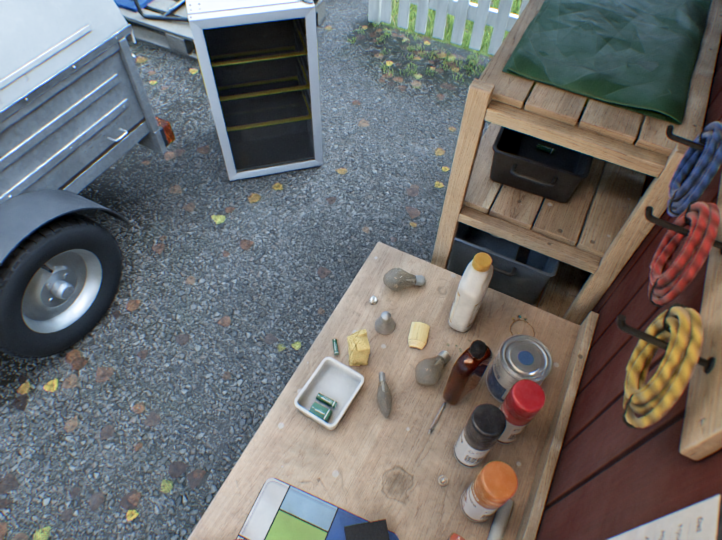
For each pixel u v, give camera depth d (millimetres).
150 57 3262
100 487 1799
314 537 1011
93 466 1838
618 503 655
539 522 975
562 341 1277
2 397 1973
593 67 1112
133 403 1974
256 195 2607
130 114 2099
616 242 1156
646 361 588
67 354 2080
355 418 1151
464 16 3189
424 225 2527
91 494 1785
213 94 2233
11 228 1667
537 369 1088
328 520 1029
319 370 1183
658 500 553
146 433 1908
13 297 1718
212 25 2001
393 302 1328
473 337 1276
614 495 679
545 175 1273
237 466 1085
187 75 3166
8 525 1723
